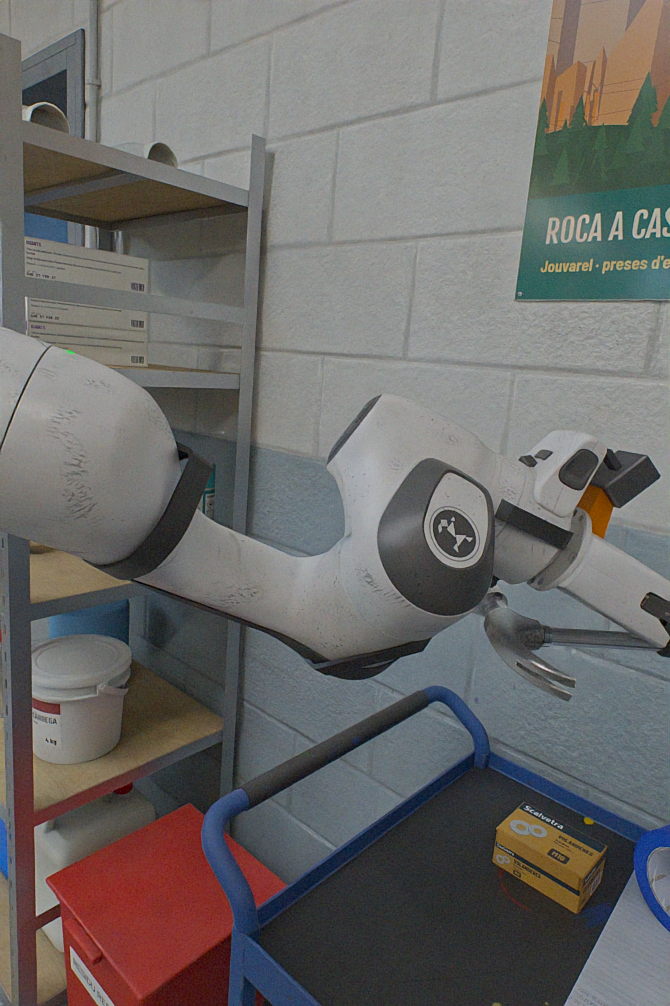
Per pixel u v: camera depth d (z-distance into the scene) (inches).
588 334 36.10
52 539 14.45
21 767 45.41
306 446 51.68
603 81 34.12
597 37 34.11
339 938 27.61
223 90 54.10
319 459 51.04
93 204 57.40
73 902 45.21
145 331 50.73
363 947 27.28
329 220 47.87
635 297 34.11
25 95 78.14
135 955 41.65
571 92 35.26
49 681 50.19
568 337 36.86
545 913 29.75
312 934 27.70
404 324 44.26
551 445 20.52
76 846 53.44
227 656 57.74
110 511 13.98
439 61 40.70
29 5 74.58
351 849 32.08
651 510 34.79
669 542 34.35
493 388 40.28
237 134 53.47
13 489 13.19
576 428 37.07
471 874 31.71
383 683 48.72
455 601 16.11
